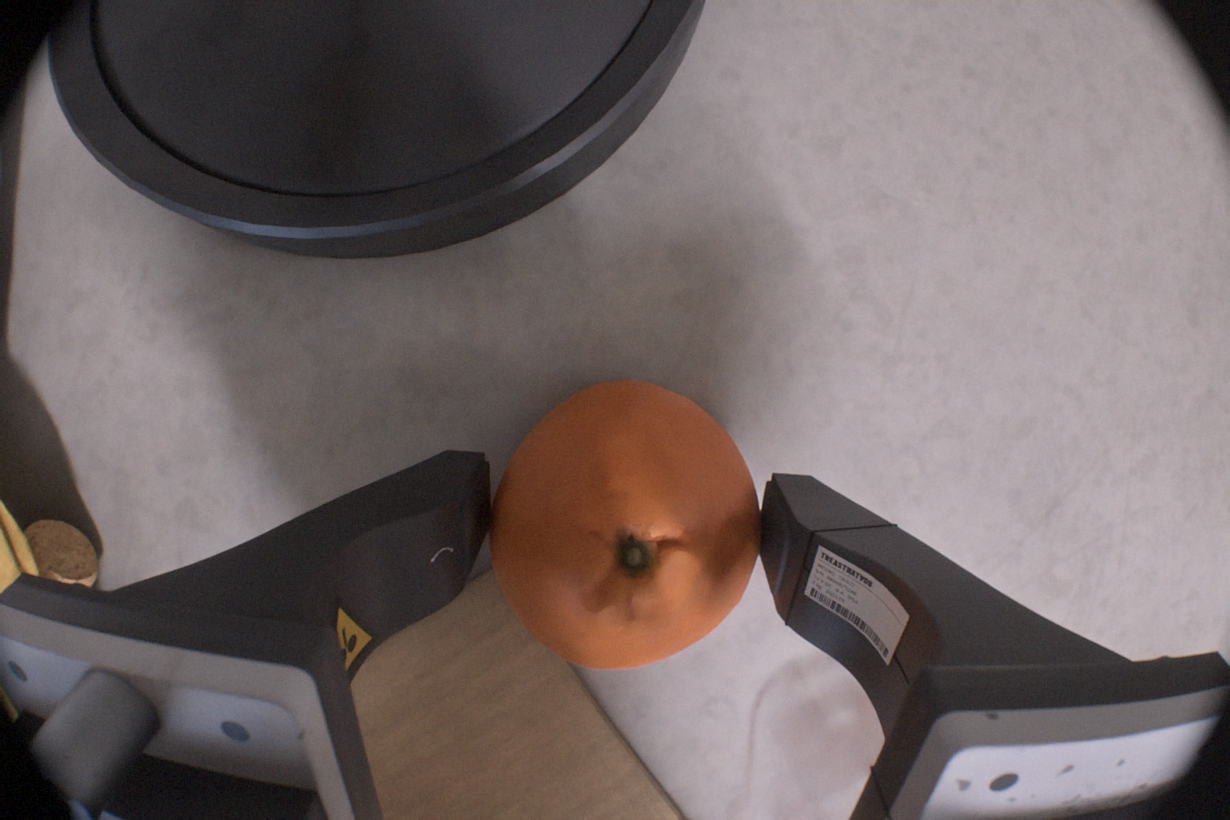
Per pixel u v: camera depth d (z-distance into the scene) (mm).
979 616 79
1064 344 155
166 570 144
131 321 142
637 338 149
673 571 98
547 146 127
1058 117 154
